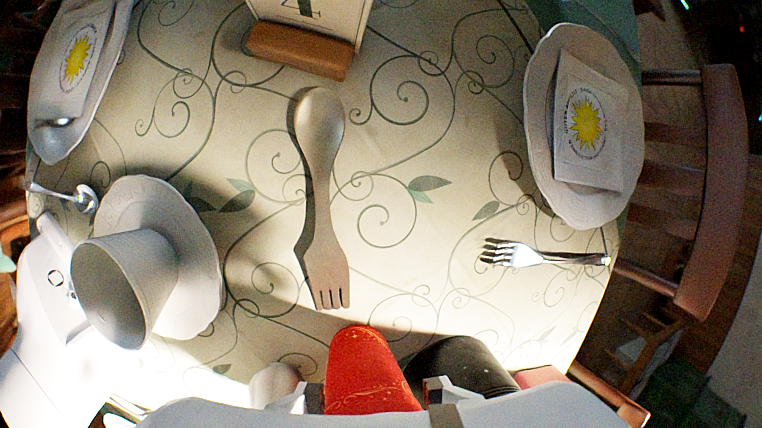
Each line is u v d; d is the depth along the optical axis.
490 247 0.232
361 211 0.201
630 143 0.234
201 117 0.160
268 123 0.173
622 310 1.560
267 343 0.210
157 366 0.190
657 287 0.297
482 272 0.236
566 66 0.196
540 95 0.194
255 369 0.213
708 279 0.205
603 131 0.225
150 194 0.148
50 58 0.076
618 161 0.236
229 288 0.192
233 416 0.082
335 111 0.178
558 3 0.194
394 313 0.227
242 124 0.169
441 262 0.225
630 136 0.232
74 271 0.089
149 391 0.193
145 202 0.151
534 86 0.188
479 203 0.220
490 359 0.218
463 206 0.218
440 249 0.222
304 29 0.141
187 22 0.137
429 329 0.239
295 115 0.171
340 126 0.180
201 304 0.175
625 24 0.216
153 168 0.158
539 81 0.190
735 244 0.165
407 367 0.243
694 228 0.246
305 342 0.217
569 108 0.210
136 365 0.178
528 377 0.273
